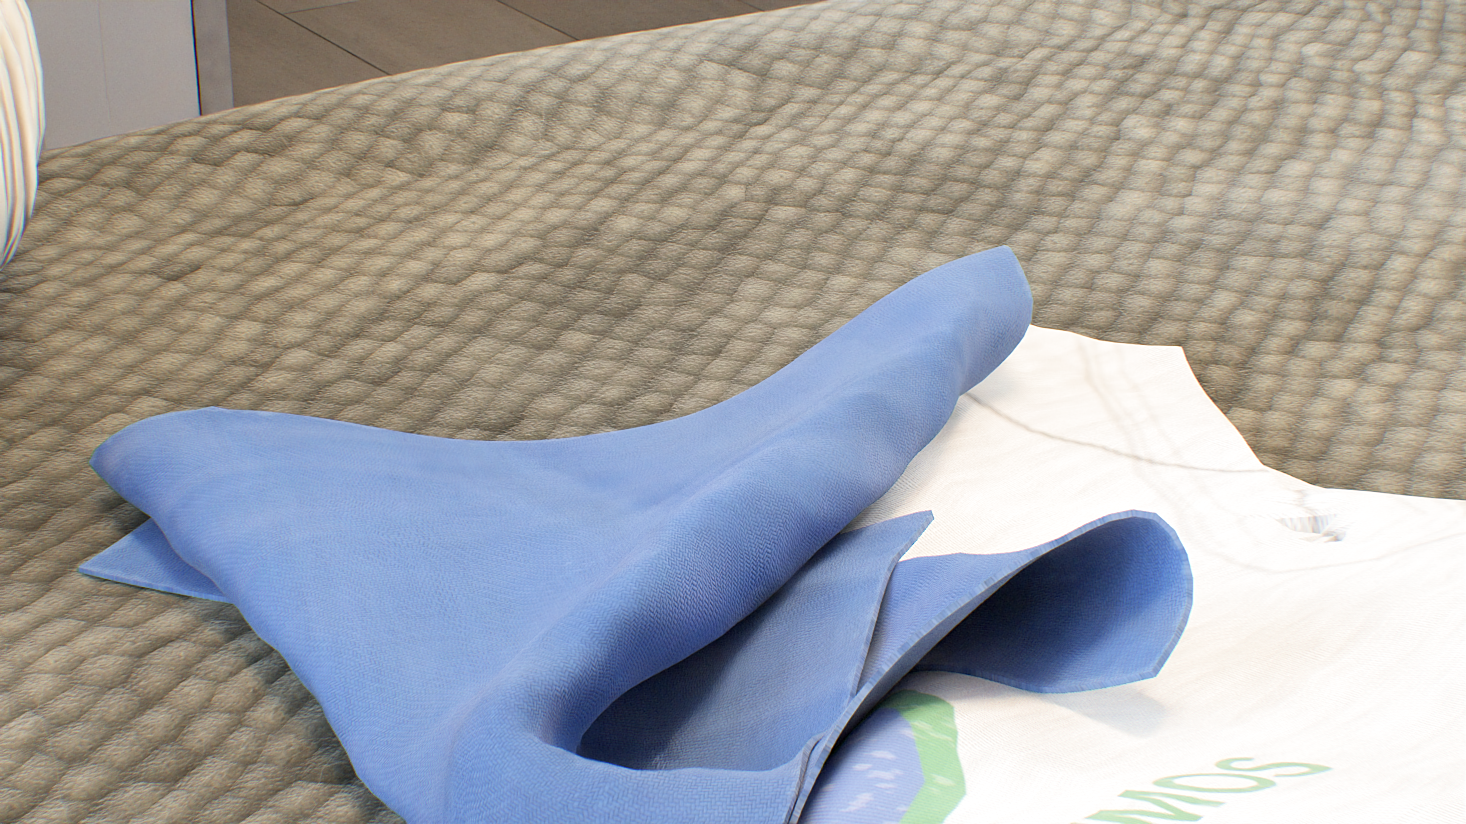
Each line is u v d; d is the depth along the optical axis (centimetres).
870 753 38.4
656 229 64.7
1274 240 64.3
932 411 49.3
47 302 61.1
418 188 66.9
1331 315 60.6
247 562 47.6
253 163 67.6
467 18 289.4
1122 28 77.5
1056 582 42.6
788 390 52.9
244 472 50.3
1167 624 39.7
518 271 62.6
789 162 68.5
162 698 46.4
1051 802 36.7
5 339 59.6
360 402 56.9
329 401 56.9
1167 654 39.1
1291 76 74.5
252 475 50.1
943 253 63.7
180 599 49.5
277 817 43.6
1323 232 64.7
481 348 59.1
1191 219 65.5
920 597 43.3
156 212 65.3
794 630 44.5
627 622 41.7
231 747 45.3
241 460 50.8
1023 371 55.1
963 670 41.3
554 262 63.0
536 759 39.2
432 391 57.3
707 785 38.3
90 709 46.2
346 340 59.5
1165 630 39.6
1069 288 61.9
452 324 60.1
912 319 52.3
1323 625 42.9
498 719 39.7
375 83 71.7
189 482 50.4
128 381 58.0
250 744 45.4
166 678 46.9
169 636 48.2
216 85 203.3
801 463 46.1
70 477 54.0
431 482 50.9
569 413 56.5
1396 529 47.4
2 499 53.2
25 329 60.0
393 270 62.7
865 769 38.1
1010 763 37.8
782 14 77.4
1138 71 74.7
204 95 203.4
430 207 65.9
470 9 292.1
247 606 47.2
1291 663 41.7
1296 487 52.1
